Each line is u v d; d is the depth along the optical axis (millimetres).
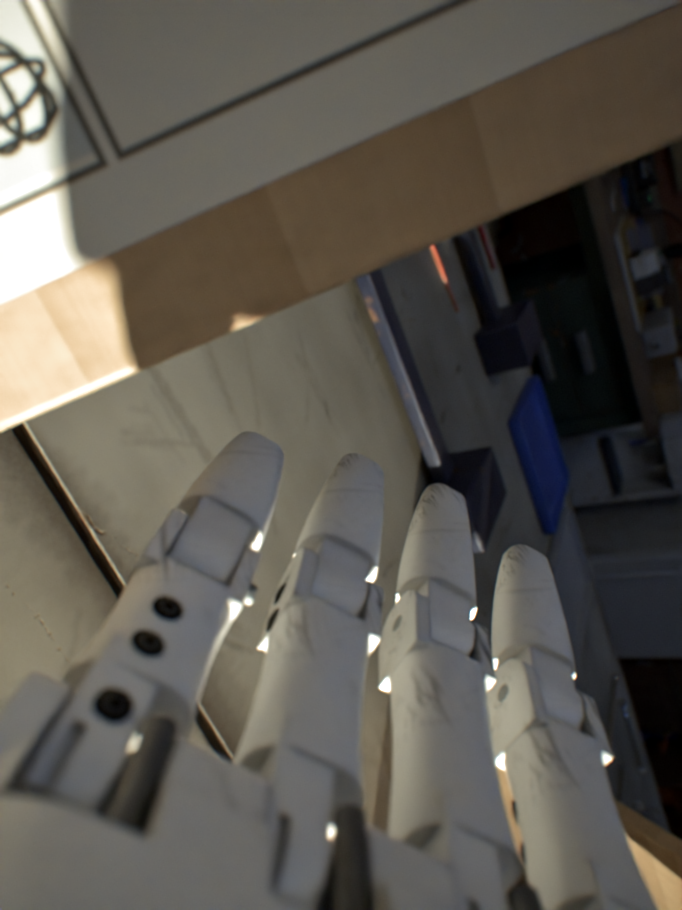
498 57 76
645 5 76
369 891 55
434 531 122
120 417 286
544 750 91
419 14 74
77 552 258
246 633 332
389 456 494
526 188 82
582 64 78
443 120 79
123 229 80
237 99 76
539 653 110
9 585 233
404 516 500
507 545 688
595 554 2425
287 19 74
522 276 2090
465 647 102
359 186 81
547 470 849
